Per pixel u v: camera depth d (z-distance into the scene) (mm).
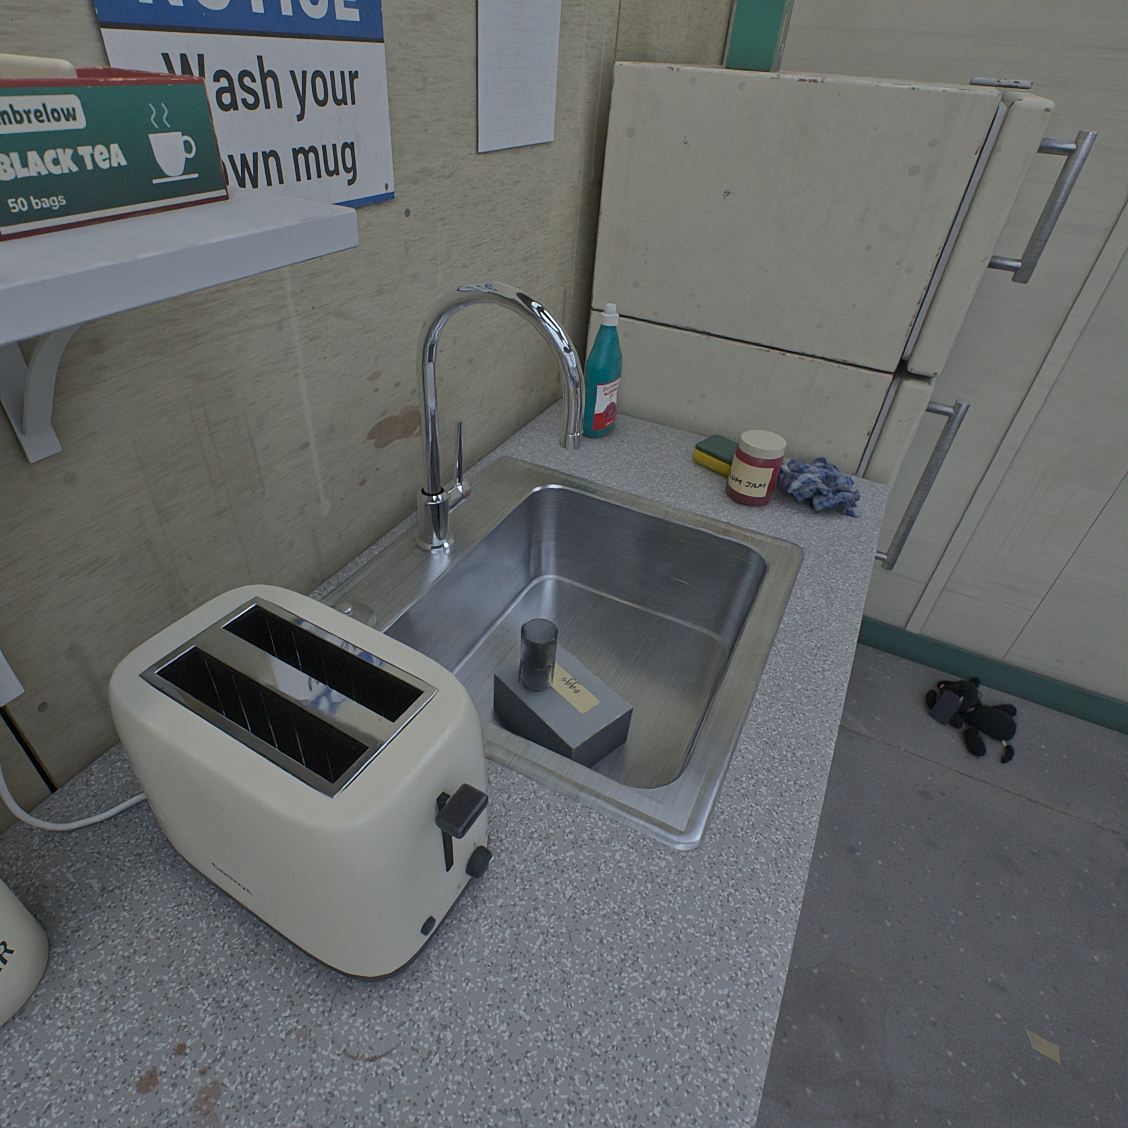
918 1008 1341
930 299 1017
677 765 873
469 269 927
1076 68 1307
